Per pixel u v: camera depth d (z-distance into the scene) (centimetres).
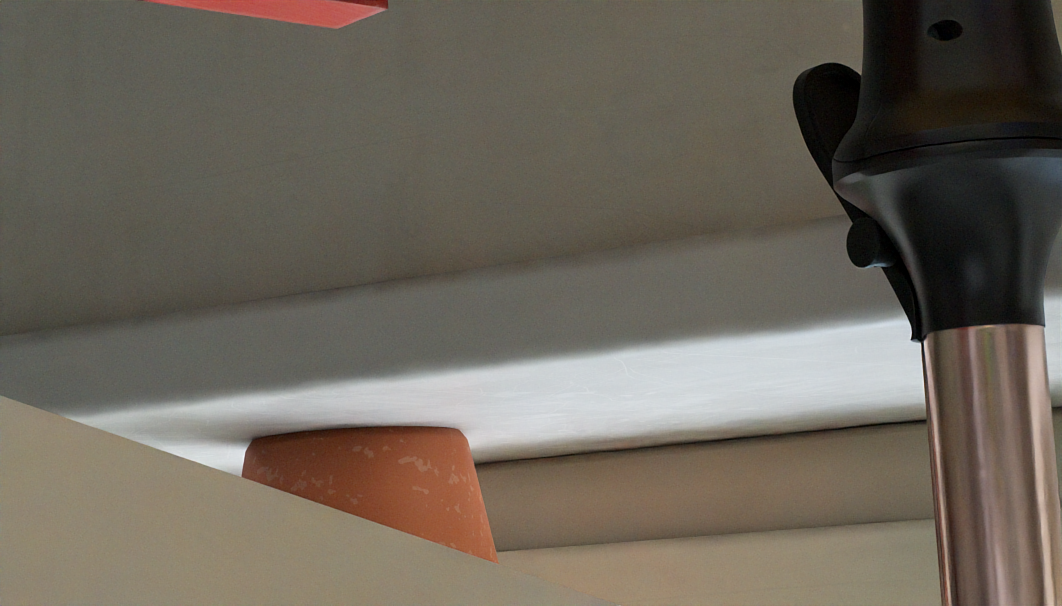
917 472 89.4
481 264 68.0
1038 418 49.1
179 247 73.5
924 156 48.3
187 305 73.1
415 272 69.1
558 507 96.9
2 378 73.3
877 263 51.2
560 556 94.2
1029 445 48.9
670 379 69.5
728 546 90.6
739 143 64.3
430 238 68.9
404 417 76.7
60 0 76.8
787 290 60.4
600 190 66.3
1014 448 48.8
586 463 96.4
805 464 91.7
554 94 67.3
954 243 49.2
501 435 85.8
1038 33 49.6
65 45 76.5
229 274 72.4
